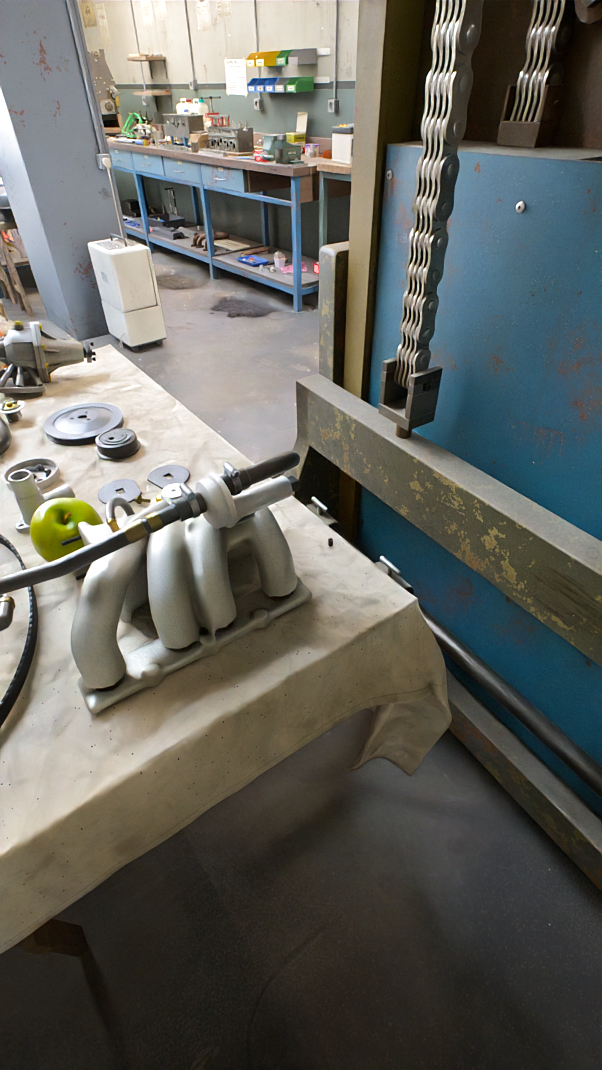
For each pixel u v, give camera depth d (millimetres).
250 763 614
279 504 841
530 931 1056
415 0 859
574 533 799
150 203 6289
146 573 634
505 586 899
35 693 586
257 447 2478
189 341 3528
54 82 2838
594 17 687
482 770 1298
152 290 3246
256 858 1160
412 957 1027
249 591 697
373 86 860
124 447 943
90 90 2946
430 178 755
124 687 572
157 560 579
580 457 804
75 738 544
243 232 5121
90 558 535
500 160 743
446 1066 918
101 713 565
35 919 518
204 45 4500
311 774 1296
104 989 1002
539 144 788
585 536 794
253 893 1111
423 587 1283
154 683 581
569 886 1113
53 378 1225
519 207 740
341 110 3701
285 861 1154
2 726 556
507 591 900
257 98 4270
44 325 3802
